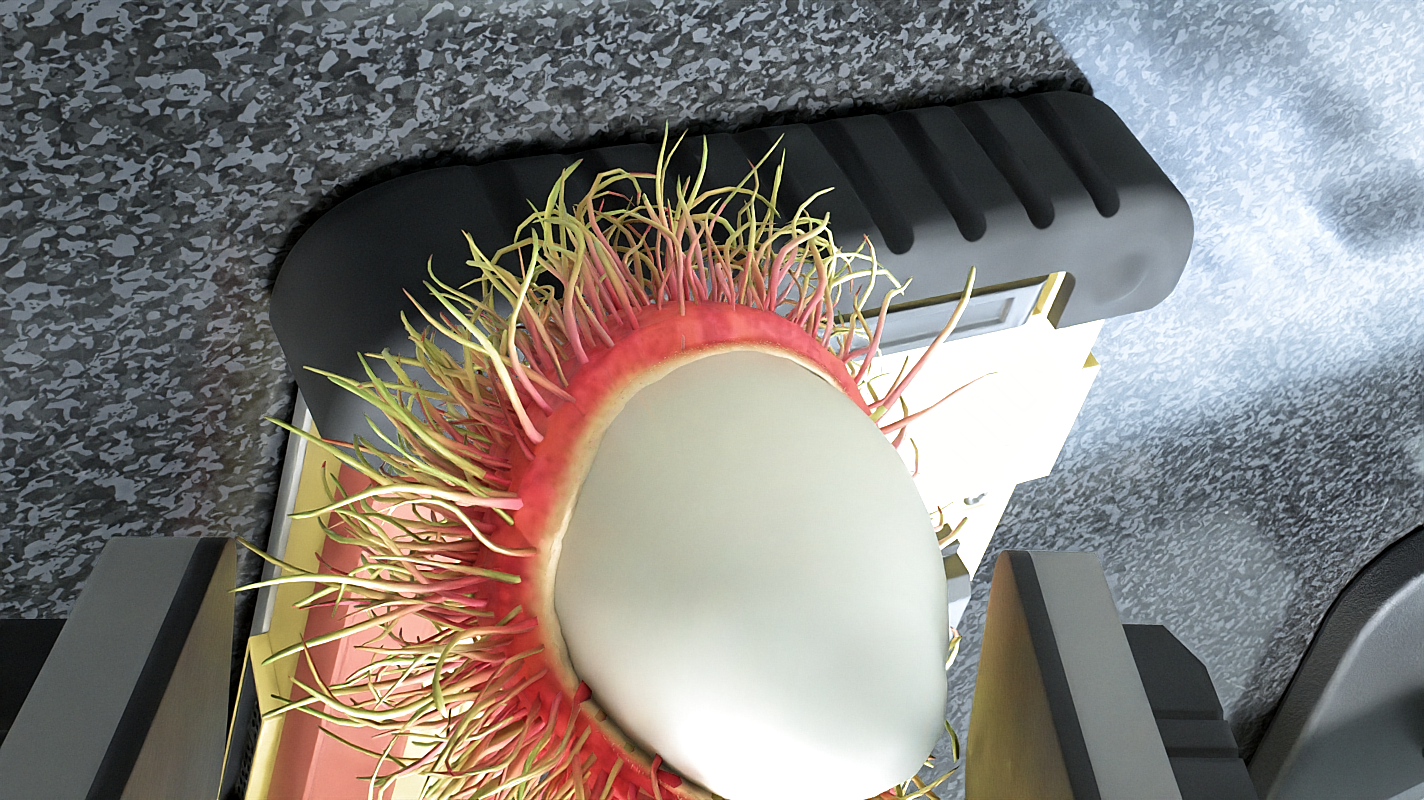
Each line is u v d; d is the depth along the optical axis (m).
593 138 0.303
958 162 0.326
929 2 0.323
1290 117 0.403
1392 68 0.412
